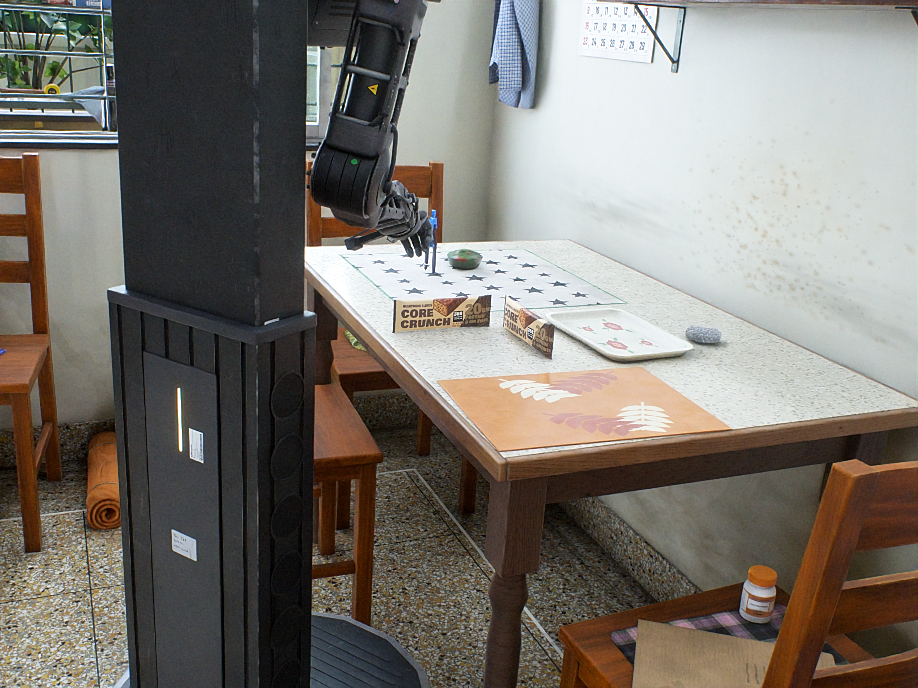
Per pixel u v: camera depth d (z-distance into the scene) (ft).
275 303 3.742
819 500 5.334
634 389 4.911
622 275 7.229
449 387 4.777
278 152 3.569
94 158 8.479
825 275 5.705
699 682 4.303
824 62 5.599
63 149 8.361
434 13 9.223
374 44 3.709
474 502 8.681
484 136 9.823
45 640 6.623
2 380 7.196
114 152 8.526
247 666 4.170
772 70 6.002
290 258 3.757
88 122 14.248
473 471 8.570
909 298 5.153
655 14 7.072
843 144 5.508
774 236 6.087
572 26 8.219
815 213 5.746
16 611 6.913
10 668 6.326
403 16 3.640
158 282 3.935
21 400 7.239
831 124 5.581
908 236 5.132
